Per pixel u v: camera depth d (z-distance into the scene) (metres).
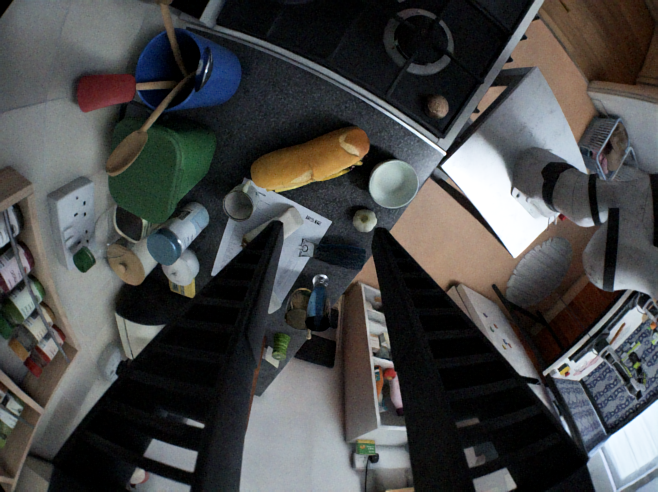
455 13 0.302
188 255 0.524
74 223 0.251
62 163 0.203
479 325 1.407
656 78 0.543
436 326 0.068
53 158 0.180
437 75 0.378
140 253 0.418
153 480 0.476
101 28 0.137
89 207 0.279
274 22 0.294
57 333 0.236
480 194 0.564
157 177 0.290
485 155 0.509
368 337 1.331
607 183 0.280
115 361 0.518
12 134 0.093
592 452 0.614
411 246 1.643
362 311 1.526
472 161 0.519
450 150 0.536
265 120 0.413
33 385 0.167
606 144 0.992
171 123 0.318
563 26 0.737
